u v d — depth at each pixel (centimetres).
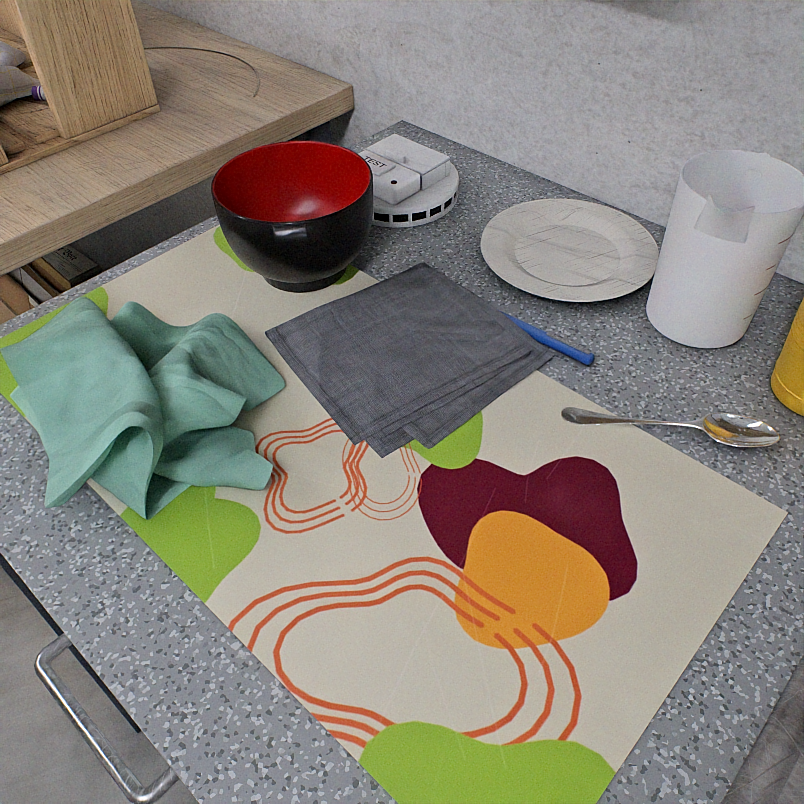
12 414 50.1
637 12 56.3
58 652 49.1
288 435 48.2
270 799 33.1
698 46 54.5
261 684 36.7
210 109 78.4
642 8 55.8
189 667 37.4
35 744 118.5
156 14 99.2
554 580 40.5
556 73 64.0
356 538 42.6
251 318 56.8
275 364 53.1
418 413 49.0
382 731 35.0
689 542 42.1
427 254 62.5
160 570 41.4
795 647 37.7
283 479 45.7
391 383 50.9
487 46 67.5
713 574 40.6
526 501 44.2
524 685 36.4
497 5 64.4
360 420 48.7
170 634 38.7
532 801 32.8
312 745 34.7
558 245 62.4
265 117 76.9
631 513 43.5
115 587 40.7
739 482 45.1
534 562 41.3
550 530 42.8
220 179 56.5
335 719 35.4
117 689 36.7
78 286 60.1
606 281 57.9
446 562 41.4
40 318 57.1
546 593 39.9
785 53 50.8
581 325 55.7
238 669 37.3
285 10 83.8
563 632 38.3
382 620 39.0
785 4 49.1
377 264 61.6
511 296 58.3
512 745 34.5
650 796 32.9
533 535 42.6
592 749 34.3
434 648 37.8
